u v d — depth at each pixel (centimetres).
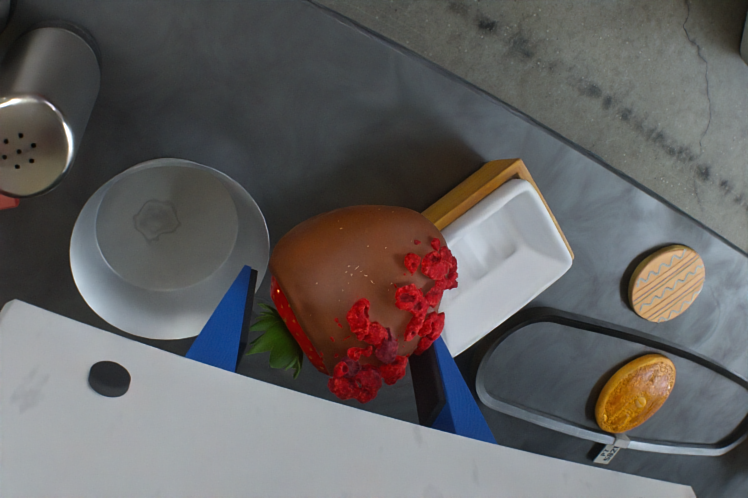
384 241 16.5
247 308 16.4
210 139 40.8
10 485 7.2
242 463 9.2
